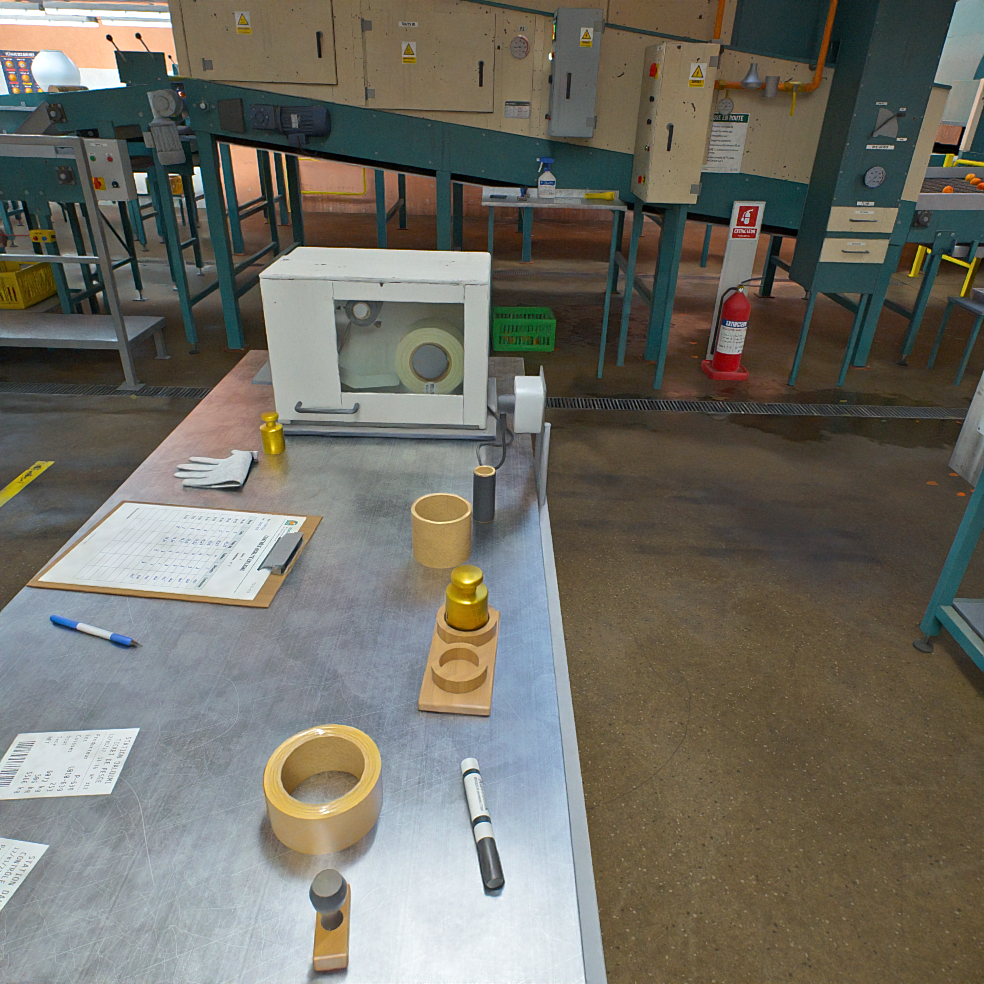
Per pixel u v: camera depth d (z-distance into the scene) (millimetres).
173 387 4022
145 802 681
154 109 3784
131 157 5088
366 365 1528
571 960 567
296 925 585
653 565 2625
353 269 1325
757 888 1562
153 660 847
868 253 3929
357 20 3737
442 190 4144
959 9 7376
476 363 1349
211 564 1012
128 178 3959
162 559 1019
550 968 562
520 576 1014
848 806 1750
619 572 2580
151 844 644
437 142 4015
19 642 868
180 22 3742
